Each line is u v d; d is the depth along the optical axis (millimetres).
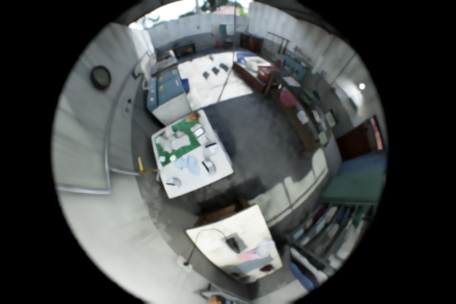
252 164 1578
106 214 116
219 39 2495
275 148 1632
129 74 487
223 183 1519
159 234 377
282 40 1244
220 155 764
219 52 2724
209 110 1854
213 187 1507
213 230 655
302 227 1027
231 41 2448
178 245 441
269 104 1880
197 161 744
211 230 655
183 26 1181
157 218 476
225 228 658
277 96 1711
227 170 734
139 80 797
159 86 1007
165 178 727
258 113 1817
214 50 2831
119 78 348
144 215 379
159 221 473
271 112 1825
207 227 664
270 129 1726
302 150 1601
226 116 1808
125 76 442
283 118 1789
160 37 1260
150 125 1001
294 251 497
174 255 314
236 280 366
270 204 1389
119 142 411
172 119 1242
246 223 663
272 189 1456
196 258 448
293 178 1475
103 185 181
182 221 749
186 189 704
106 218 102
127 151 484
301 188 1407
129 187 384
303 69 1476
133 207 331
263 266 433
